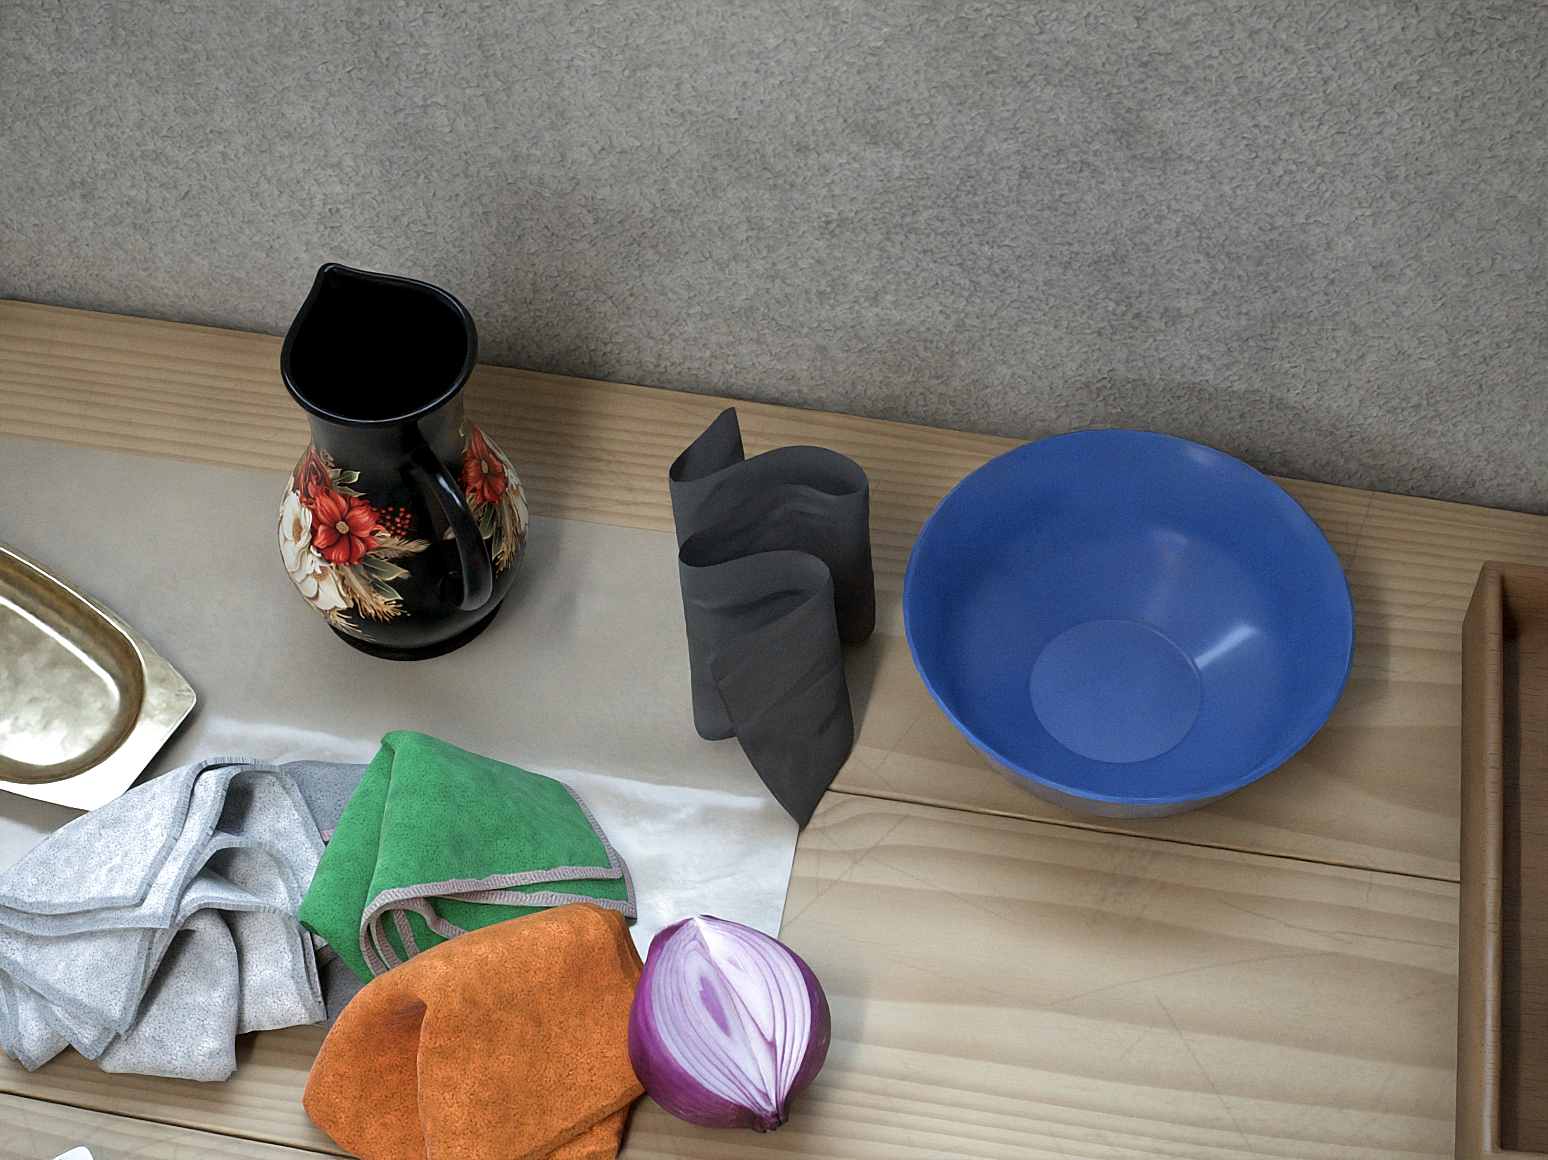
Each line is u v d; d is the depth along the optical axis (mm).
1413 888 1112
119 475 1216
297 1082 1059
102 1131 1045
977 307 1182
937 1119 1054
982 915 1103
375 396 1130
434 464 1059
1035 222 1136
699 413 1239
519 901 1068
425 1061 1008
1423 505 1217
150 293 1263
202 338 1260
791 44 1081
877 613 1182
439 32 1106
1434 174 1078
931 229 1150
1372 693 1163
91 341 1258
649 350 1239
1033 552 1169
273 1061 1063
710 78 1102
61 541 1196
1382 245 1113
